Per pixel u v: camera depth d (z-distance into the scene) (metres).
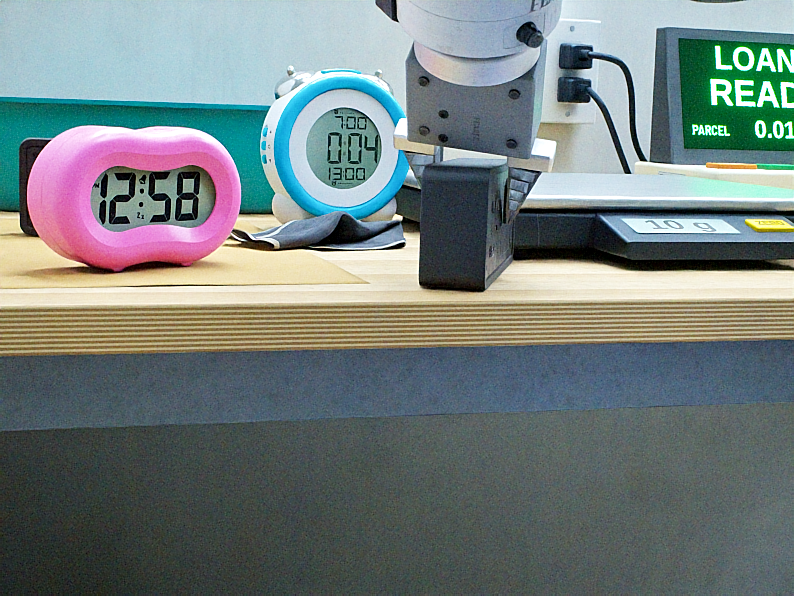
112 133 0.693
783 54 1.333
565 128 1.450
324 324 0.633
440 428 1.467
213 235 0.750
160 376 0.659
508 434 1.492
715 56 1.310
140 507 1.384
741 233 0.835
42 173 0.690
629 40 1.454
